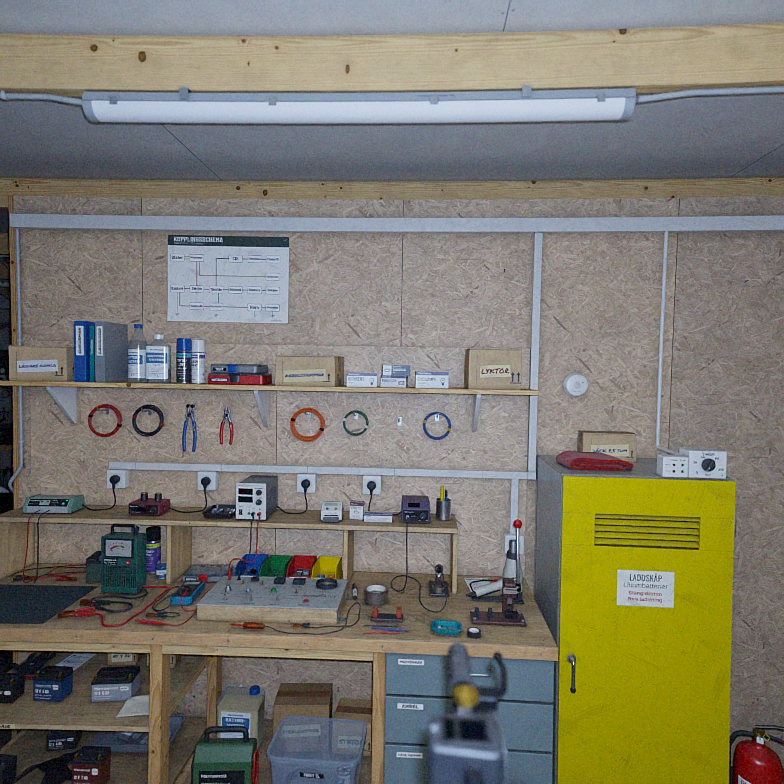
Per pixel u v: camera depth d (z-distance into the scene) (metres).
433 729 0.683
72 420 2.644
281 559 2.619
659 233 2.515
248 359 2.622
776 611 2.560
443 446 2.592
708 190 2.686
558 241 2.539
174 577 2.497
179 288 2.634
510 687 1.991
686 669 2.111
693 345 2.528
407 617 2.163
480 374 2.367
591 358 2.553
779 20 1.504
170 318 2.639
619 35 1.529
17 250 2.653
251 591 2.237
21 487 2.720
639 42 1.527
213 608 2.116
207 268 2.625
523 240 2.546
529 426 2.558
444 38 1.553
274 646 2.005
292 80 1.579
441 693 2.005
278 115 1.584
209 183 2.808
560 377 2.564
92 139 2.343
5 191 2.863
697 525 2.094
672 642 2.110
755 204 2.489
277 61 1.579
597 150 2.355
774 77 1.514
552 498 2.262
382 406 2.599
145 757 2.446
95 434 2.675
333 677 2.680
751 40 1.513
